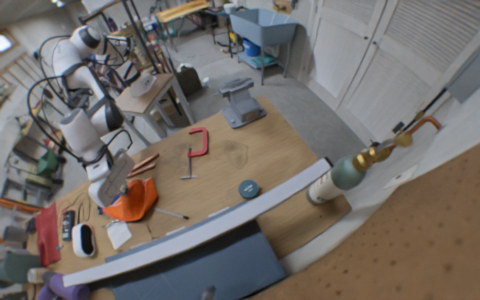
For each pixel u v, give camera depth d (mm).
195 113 1944
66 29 2633
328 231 398
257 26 1377
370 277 86
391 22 644
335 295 95
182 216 480
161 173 572
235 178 537
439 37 403
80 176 1665
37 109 1399
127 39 615
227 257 232
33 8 1092
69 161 1834
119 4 3535
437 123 306
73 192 561
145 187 531
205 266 226
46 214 482
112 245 440
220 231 205
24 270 243
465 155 88
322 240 354
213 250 239
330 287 112
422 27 467
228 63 2476
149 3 4083
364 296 71
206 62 2575
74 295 170
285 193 223
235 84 591
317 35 1381
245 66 2380
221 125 654
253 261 225
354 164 250
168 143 638
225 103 1977
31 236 434
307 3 1195
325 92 1738
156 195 513
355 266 119
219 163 570
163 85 927
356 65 1155
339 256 166
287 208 470
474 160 68
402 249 85
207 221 265
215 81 2241
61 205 529
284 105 1874
